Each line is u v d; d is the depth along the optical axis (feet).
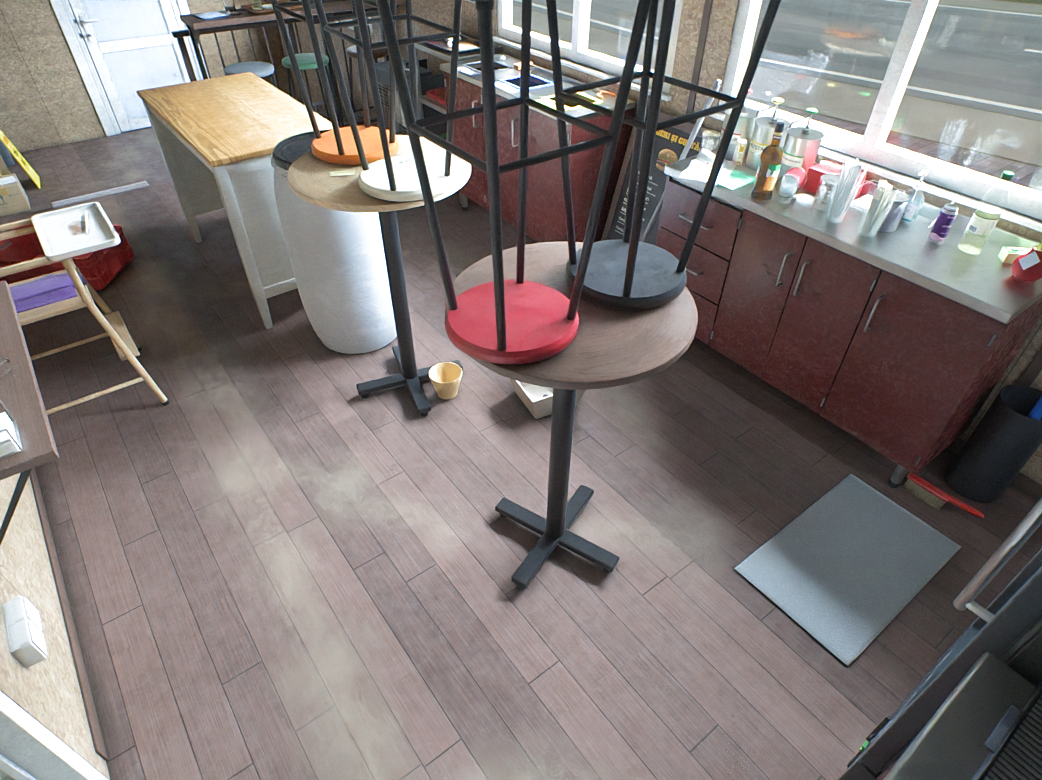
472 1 13.502
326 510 8.046
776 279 8.440
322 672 6.494
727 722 6.178
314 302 9.744
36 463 5.218
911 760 3.286
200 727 6.080
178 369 10.111
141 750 5.922
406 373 9.628
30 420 5.504
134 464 8.586
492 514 8.034
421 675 6.484
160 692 6.322
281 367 10.183
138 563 7.430
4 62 18.865
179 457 8.693
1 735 4.481
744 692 6.398
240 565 7.427
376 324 10.112
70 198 17.665
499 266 4.133
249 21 13.758
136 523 7.857
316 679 6.439
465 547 7.656
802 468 8.692
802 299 8.245
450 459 8.731
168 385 9.816
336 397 9.659
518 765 5.868
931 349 7.166
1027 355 7.760
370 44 5.741
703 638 6.824
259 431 9.090
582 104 4.599
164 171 19.206
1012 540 3.490
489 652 6.676
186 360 10.285
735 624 6.951
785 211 7.980
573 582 7.316
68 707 5.597
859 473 8.637
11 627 5.118
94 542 7.640
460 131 13.039
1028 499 8.333
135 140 21.088
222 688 6.360
